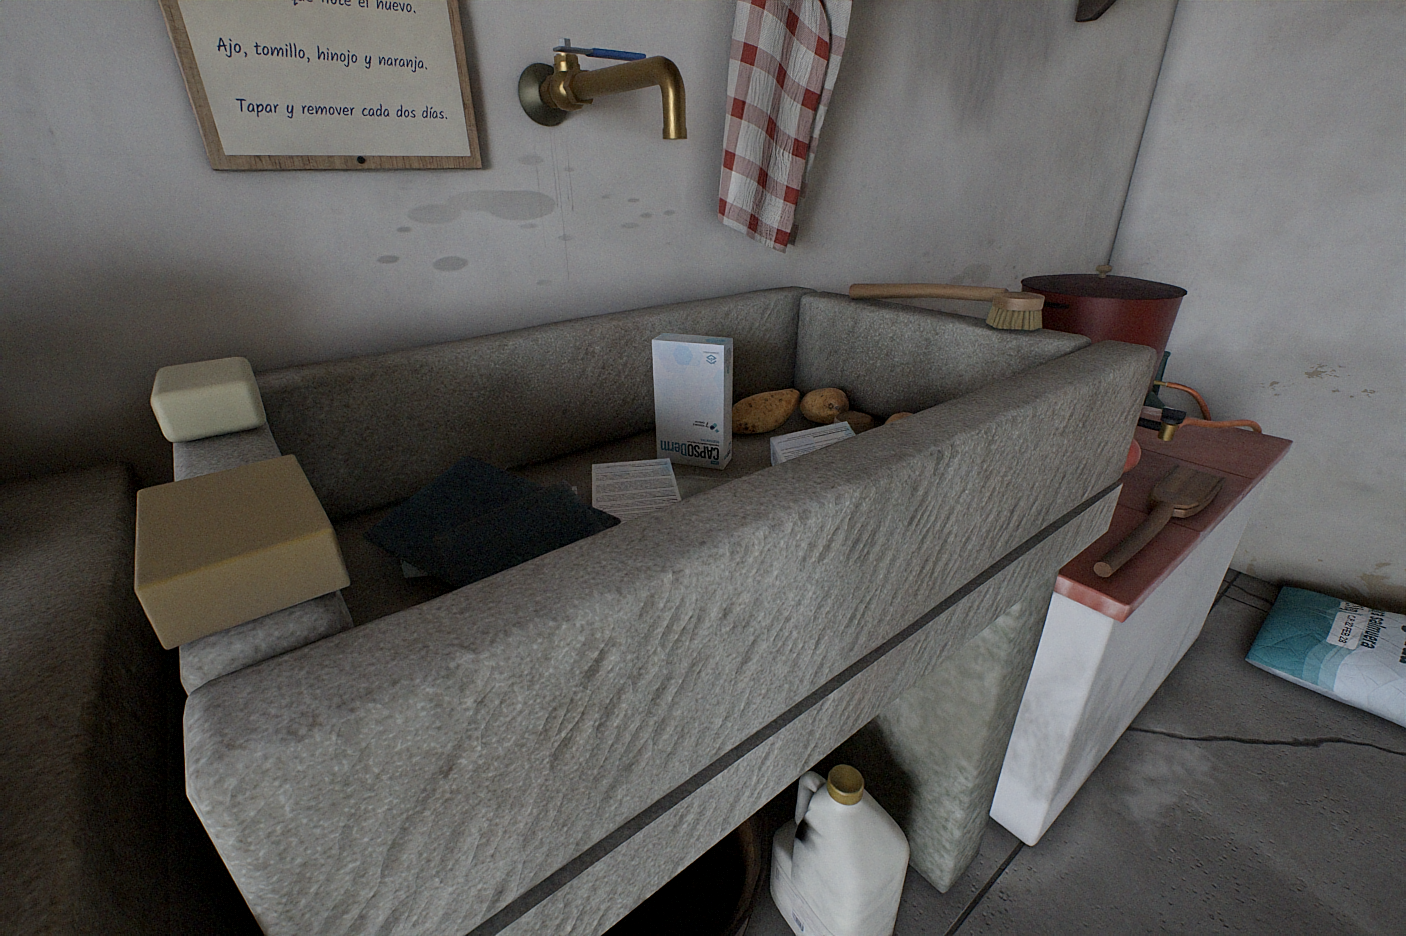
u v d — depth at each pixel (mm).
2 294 478
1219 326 1602
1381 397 1409
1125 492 1052
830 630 393
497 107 649
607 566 286
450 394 650
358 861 229
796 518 332
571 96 610
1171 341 1692
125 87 481
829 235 1021
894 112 1020
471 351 651
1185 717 1262
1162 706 1289
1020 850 1020
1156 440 1251
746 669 347
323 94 549
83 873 228
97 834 251
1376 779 1131
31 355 499
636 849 335
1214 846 1023
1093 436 585
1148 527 899
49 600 360
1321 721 1250
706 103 799
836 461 387
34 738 271
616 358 760
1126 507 1010
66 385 517
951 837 905
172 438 411
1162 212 1630
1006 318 684
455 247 668
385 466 634
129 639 371
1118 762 1169
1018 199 1349
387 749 222
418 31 576
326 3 530
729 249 902
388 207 617
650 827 337
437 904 262
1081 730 932
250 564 242
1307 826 1052
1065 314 1094
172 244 528
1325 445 1505
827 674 410
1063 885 970
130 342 532
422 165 615
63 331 505
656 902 934
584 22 675
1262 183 1466
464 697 236
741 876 763
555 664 259
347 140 570
